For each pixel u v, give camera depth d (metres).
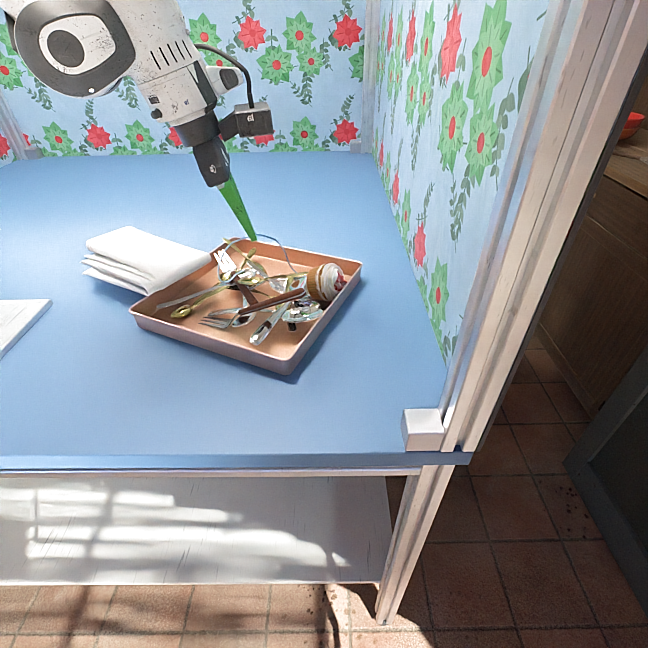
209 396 0.508
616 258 1.303
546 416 1.540
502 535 1.187
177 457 0.442
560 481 1.322
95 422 0.476
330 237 0.869
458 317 0.489
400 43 0.834
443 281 0.552
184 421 0.476
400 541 0.635
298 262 0.769
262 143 1.421
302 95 1.319
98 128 1.382
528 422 1.518
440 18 0.541
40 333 0.614
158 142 1.415
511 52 0.335
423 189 0.657
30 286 0.725
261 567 0.923
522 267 0.288
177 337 0.591
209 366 0.551
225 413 0.485
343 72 1.275
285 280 0.693
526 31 0.309
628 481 1.079
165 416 0.482
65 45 0.387
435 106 0.574
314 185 1.141
